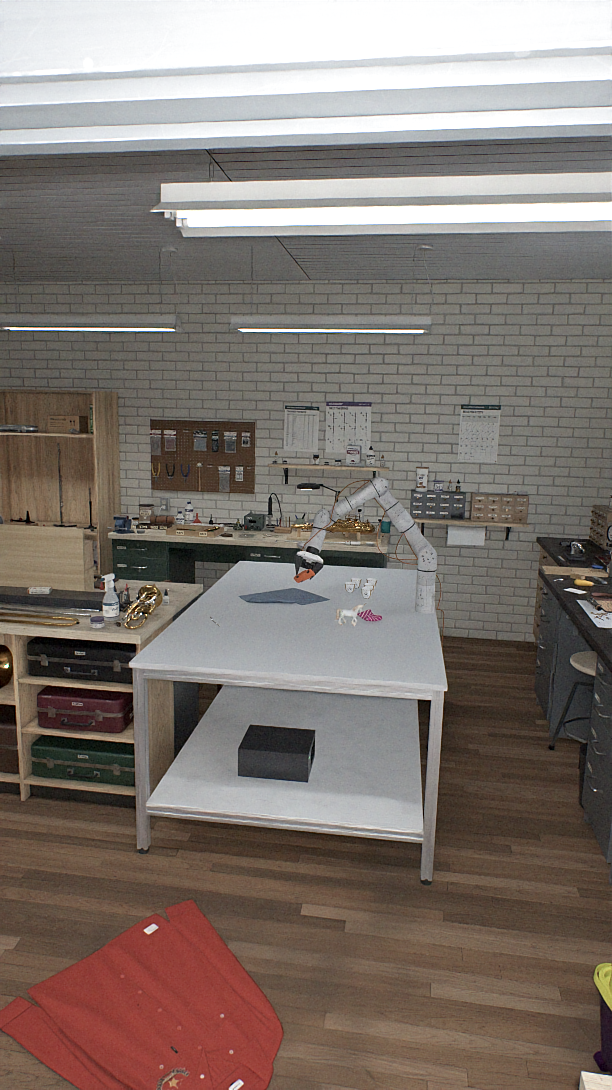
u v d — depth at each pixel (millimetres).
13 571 3520
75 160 2885
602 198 1607
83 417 5758
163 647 2909
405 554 5725
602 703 2931
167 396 5787
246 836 3031
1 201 3500
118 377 5823
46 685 3404
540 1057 2022
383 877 2786
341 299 5435
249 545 5160
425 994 2231
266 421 5700
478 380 5389
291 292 5483
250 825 2804
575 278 5134
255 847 2957
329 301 5451
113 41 518
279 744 3092
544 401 5343
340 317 4302
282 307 5516
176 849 2931
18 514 6161
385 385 5502
